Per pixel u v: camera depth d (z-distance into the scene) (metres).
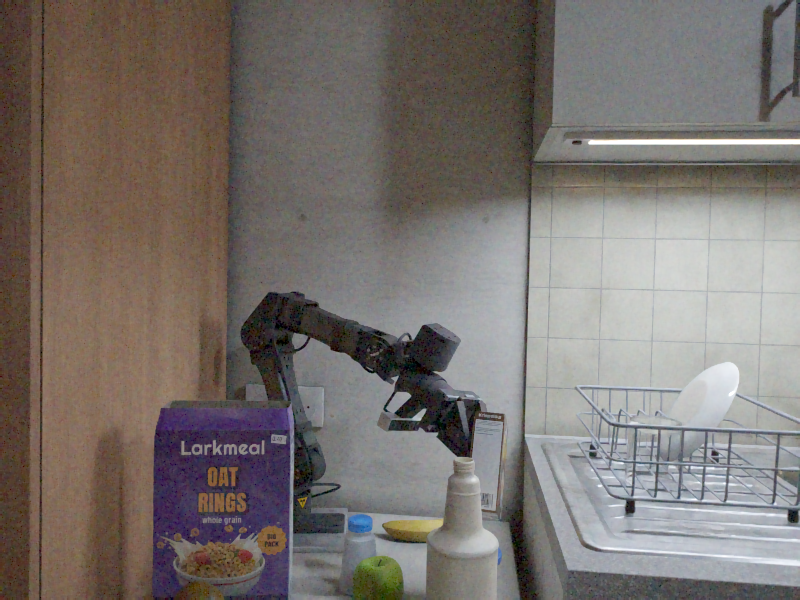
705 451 0.850
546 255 1.275
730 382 0.981
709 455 1.168
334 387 1.343
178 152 1.105
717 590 0.675
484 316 1.303
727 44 0.941
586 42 0.964
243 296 1.360
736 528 0.832
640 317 1.258
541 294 1.279
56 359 0.795
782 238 1.224
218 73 1.265
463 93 1.295
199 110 1.184
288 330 1.243
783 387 1.231
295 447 1.175
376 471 1.337
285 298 1.183
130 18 0.943
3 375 0.754
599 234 1.262
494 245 1.296
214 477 0.901
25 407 0.752
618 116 0.962
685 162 1.246
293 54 1.333
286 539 0.914
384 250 1.323
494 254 1.297
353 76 1.320
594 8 0.962
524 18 1.277
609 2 0.959
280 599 0.916
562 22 0.967
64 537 0.819
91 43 0.850
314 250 1.340
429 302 1.315
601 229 1.262
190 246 1.160
